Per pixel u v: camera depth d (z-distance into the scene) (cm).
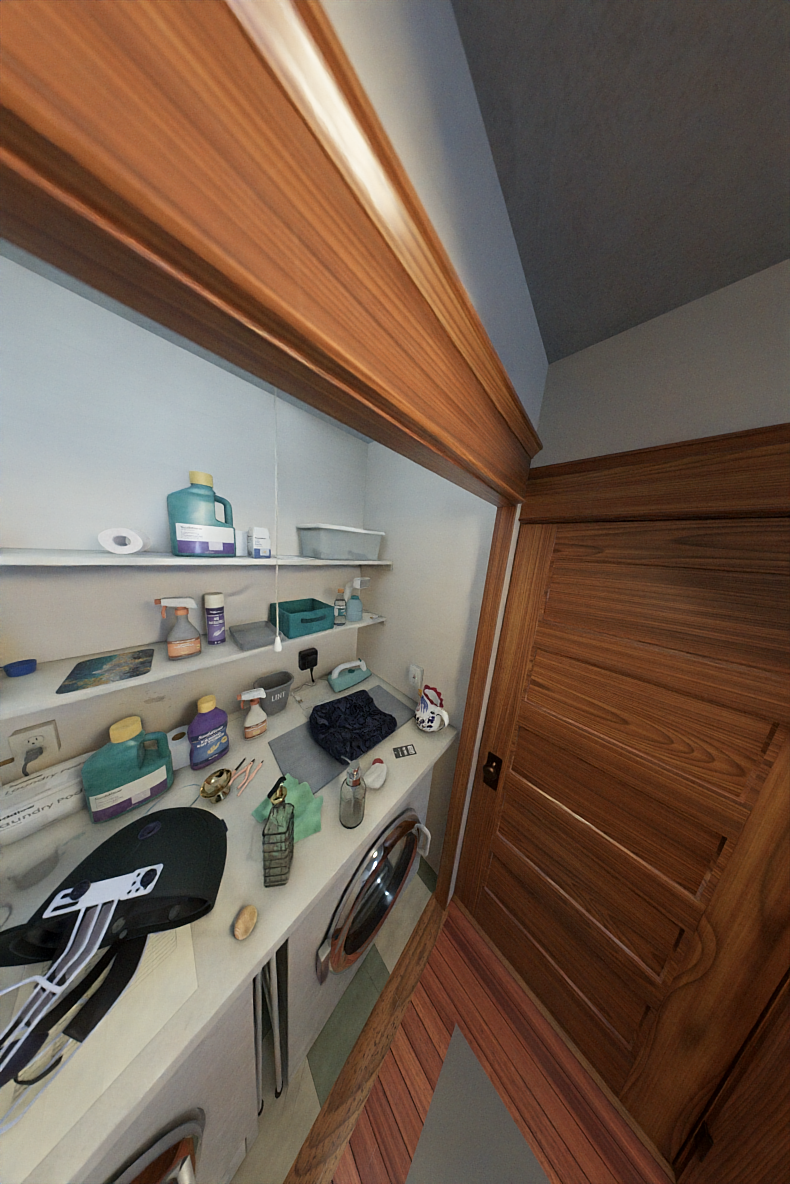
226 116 13.5
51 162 10.6
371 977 87.5
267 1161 60.6
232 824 62.2
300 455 105.9
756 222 38.7
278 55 14.2
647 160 33.5
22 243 13.4
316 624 99.7
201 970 41.0
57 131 9.9
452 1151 62.9
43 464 59.7
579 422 65.5
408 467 111.8
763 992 50.4
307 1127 64.4
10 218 12.3
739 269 44.8
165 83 11.9
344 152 17.7
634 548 59.7
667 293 49.6
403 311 25.2
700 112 29.7
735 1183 53.7
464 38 26.4
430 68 24.4
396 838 81.4
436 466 43.7
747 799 50.3
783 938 48.2
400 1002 82.9
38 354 56.5
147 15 11.2
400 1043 76.2
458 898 108.3
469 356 34.8
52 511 61.9
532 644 78.4
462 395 36.3
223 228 14.3
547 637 75.0
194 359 75.8
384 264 22.6
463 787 92.8
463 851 104.4
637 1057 66.2
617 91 28.8
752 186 35.1
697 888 56.8
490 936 97.6
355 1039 76.3
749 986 51.6
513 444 55.6
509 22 25.5
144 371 68.8
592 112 30.2
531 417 67.3
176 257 13.9
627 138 31.9
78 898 36.1
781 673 46.8
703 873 56.0
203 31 12.4
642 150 32.7
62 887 38.4
